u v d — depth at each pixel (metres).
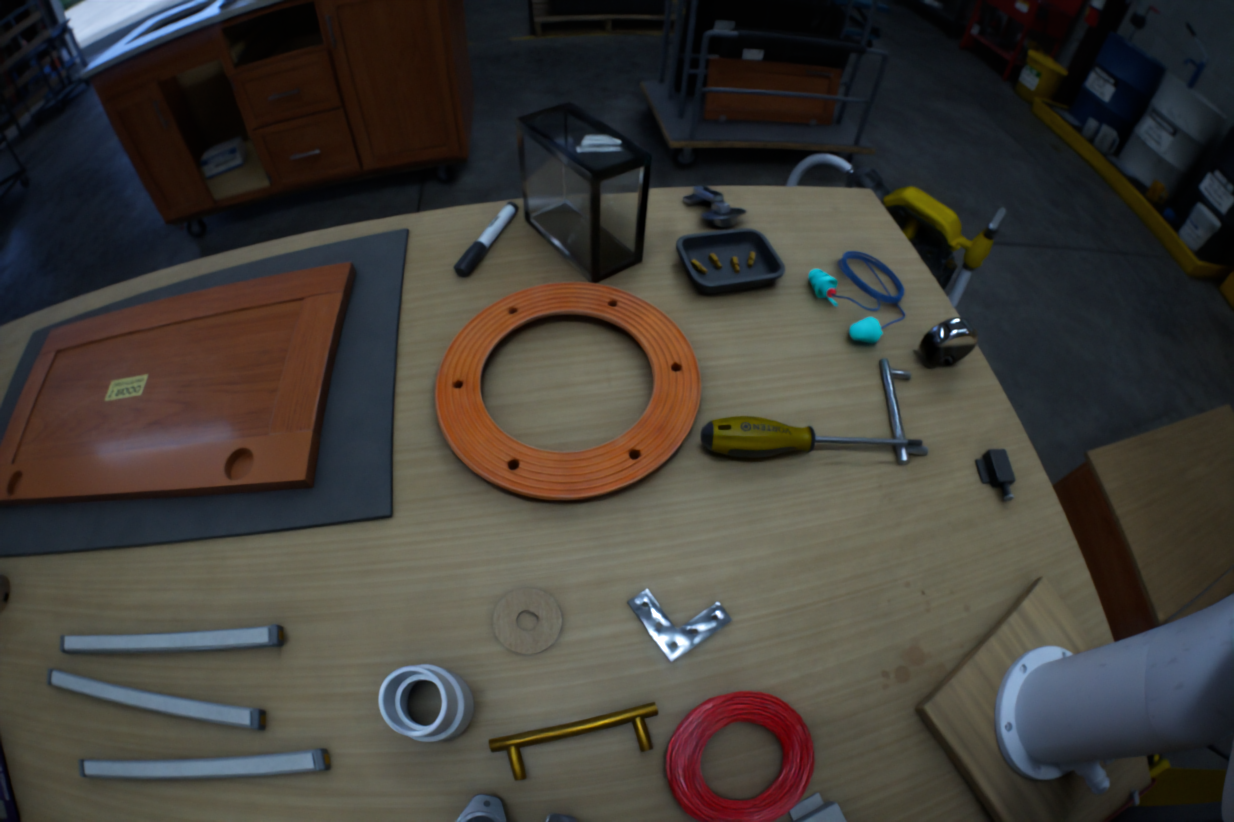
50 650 0.309
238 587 0.388
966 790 0.336
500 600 0.408
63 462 0.398
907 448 0.504
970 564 0.450
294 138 1.649
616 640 0.402
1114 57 2.646
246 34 1.380
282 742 0.325
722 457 0.497
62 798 0.233
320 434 0.470
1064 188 2.726
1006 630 0.399
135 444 0.427
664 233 0.662
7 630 0.302
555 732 0.351
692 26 1.812
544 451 0.465
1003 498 0.490
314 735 0.333
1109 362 1.869
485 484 0.466
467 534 0.440
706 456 0.496
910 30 4.285
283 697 0.345
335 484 0.447
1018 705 0.348
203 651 0.351
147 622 0.353
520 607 0.407
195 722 0.316
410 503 0.450
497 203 0.680
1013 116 3.305
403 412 0.499
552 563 0.433
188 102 1.745
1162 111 2.418
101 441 0.423
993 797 0.318
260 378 0.484
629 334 0.568
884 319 0.611
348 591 0.402
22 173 2.264
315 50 1.403
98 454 0.411
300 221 1.968
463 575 0.420
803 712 0.377
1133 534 0.990
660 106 2.238
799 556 0.449
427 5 1.383
